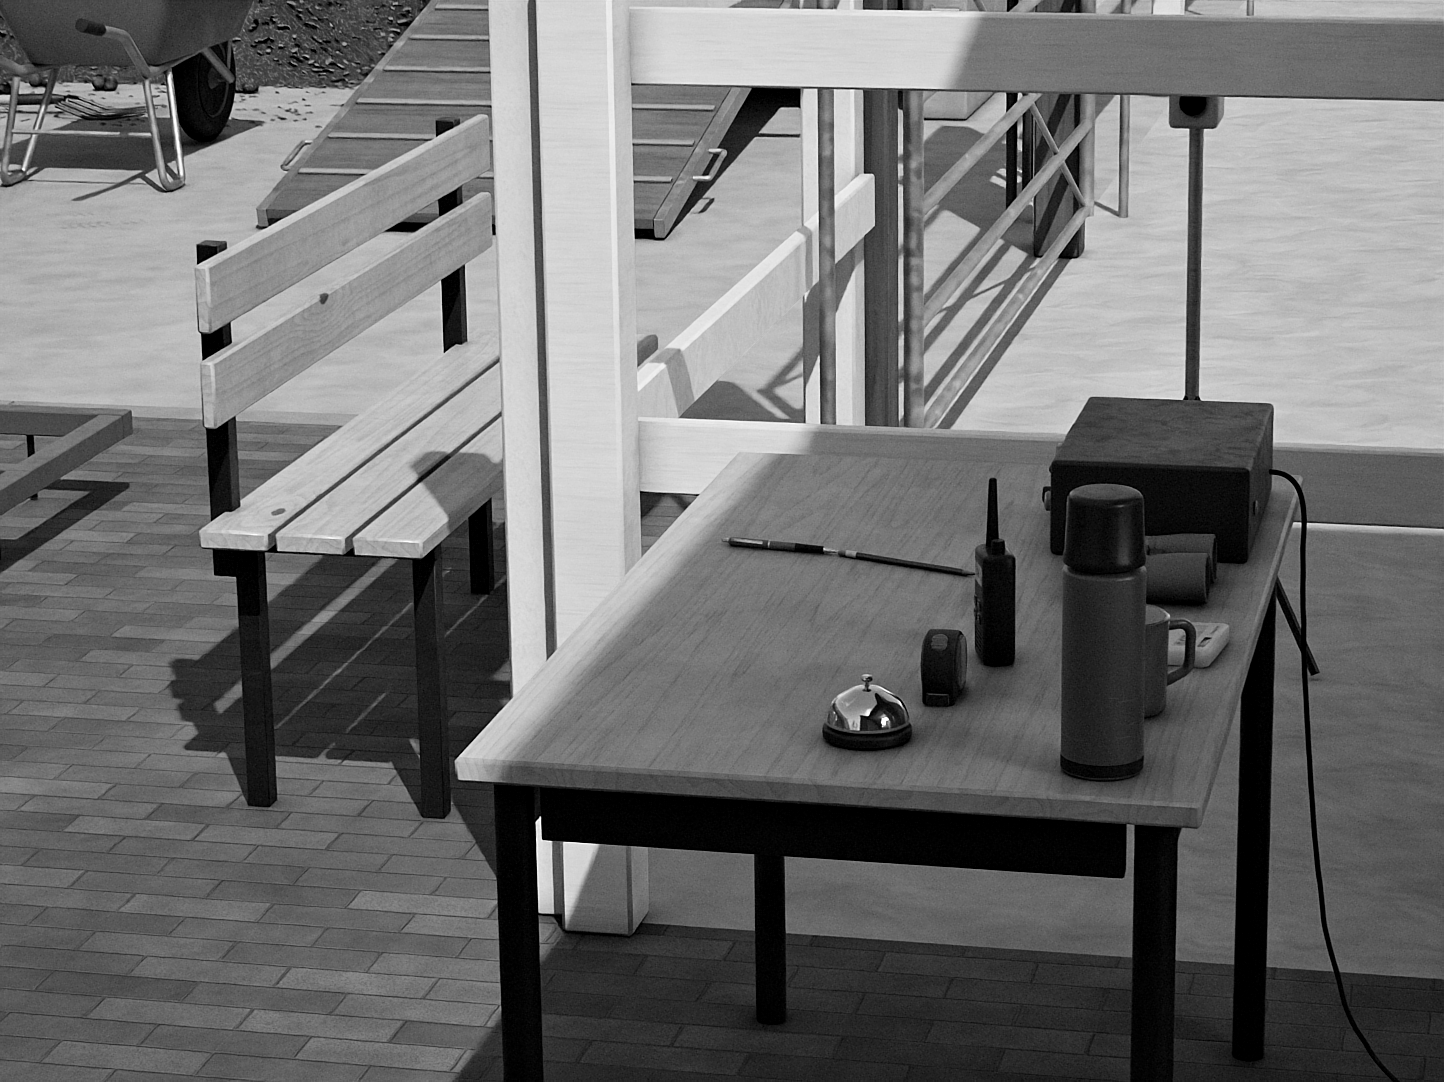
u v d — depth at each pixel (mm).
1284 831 5341
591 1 4640
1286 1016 4680
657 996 4776
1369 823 5368
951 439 4790
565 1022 4697
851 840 3397
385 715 5929
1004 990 4778
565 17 4653
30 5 10656
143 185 10821
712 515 4257
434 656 5381
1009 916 5032
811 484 4388
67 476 7472
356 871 5239
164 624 6444
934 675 3548
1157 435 4144
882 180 6793
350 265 9585
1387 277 9234
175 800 5545
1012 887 5139
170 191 10714
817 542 4137
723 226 10041
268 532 5289
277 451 7650
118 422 7150
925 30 4654
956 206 10284
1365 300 8966
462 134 6351
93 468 7533
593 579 4847
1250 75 4577
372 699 6012
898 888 5142
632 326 4820
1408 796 5479
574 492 4821
